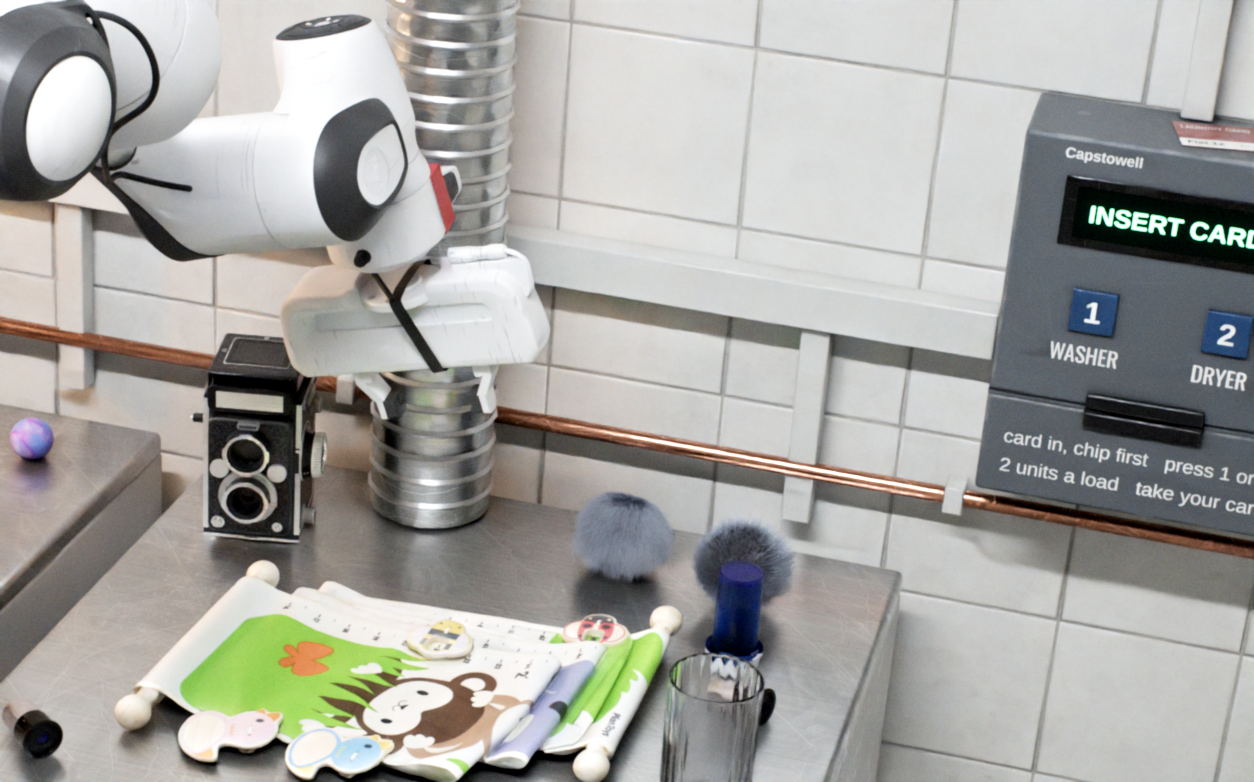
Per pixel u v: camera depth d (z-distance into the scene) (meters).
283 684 1.869
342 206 1.716
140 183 1.703
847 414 2.139
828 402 2.139
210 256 1.785
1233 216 1.878
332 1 2.109
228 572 2.031
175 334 2.273
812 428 2.121
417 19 1.940
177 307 2.262
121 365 2.300
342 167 1.711
